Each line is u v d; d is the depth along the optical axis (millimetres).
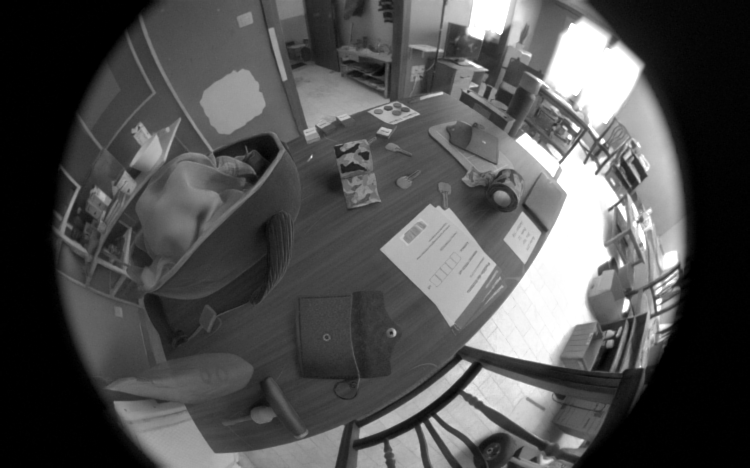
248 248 201
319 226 268
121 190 324
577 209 1146
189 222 139
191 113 683
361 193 287
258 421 130
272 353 193
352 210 278
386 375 181
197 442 201
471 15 911
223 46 504
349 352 193
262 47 661
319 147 342
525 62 1623
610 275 641
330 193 293
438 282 229
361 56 1604
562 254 973
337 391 175
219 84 681
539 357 698
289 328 208
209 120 811
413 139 347
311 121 1604
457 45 1079
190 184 150
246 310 216
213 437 109
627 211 714
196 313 207
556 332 744
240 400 156
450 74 1252
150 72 276
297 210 257
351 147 259
